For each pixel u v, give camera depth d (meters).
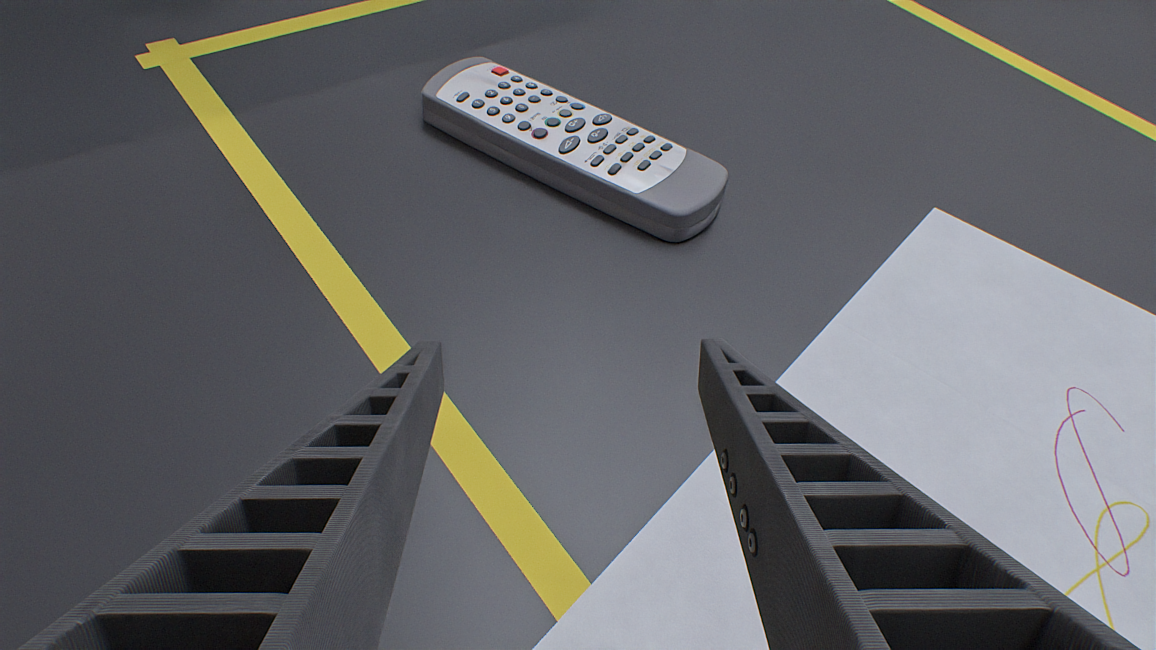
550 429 0.299
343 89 0.445
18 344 0.307
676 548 0.269
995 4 0.587
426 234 0.368
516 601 0.253
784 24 0.540
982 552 0.079
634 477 0.287
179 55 0.456
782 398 0.117
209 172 0.387
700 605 0.256
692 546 0.270
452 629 0.245
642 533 0.272
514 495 0.279
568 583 0.258
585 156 0.384
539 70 0.475
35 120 0.404
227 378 0.304
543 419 0.302
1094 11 0.592
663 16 0.534
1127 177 0.444
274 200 0.376
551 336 0.331
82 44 0.456
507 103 0.407
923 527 0.087
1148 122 0.487
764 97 0.473
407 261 0.355
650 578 0.261
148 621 0.071
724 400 0.123
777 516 0.092
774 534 0.093
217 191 0.378
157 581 0.078
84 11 0.482
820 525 0.092
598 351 0.327
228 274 0.341
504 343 0.326
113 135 0.401
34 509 0.262
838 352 0.336
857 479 0.099
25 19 0.470
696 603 0.256
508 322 0.334
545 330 0.333
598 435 0.299
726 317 0.346
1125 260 0.394
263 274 0.343
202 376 0.303
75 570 0.249
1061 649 0.070
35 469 0.272
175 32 0.473
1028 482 0.298
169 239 0.353
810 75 0.495
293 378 0.306
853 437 0.306
